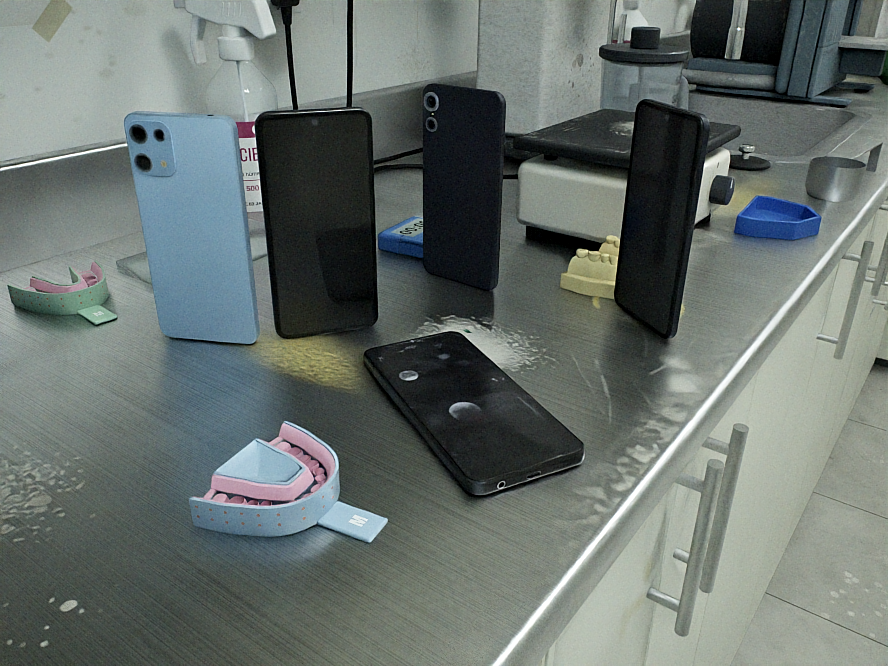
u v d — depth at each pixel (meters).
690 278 0.670
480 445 0.423
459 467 0.405
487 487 0.396
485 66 1.012
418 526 0.378
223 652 0.309
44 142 0.700
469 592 0.339
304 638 0.316
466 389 0.476
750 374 0.553
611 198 0.682
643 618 0.648
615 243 0.658
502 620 0.325
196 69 0.808
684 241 0.520
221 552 0.360
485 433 0.434
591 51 1.048
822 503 1.790
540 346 0.552
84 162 0.700
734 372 0.523
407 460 0.427
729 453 0.606
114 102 0.744
